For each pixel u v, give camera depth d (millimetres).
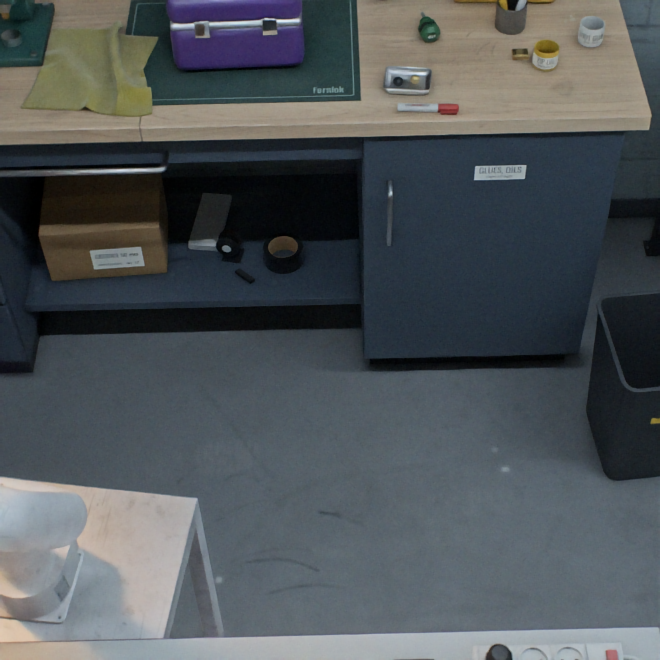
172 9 2461
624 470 2933
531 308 2962
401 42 2662
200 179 3374
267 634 2718
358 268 3144
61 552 1894
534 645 1773
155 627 1890
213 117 2503
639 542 2860
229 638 1829
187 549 2007
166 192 3341
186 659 1808
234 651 1815
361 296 3081
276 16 2485
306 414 3117
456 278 2874
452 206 2693
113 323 3328
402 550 2854
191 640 1828
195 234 3207
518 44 2652
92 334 3303
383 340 3044
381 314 2967
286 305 3095
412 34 2681
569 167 2611
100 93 2551
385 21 2714
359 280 3116
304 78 2579
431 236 2764
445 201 2681
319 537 2879
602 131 2536
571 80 2568
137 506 2035
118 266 3105
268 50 2547
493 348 3077
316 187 3347
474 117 2493
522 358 3215
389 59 2623
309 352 3252
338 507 2933
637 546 2853
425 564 2829
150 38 2676
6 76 2601
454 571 2816
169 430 3089
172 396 3161
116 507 2034
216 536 2885
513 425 3086
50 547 1638
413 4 2755
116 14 2744
